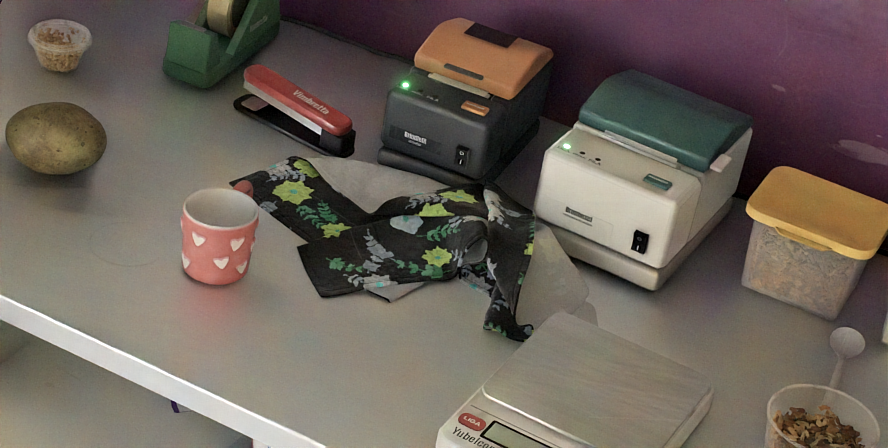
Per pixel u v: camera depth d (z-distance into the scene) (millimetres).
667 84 1981
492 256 1845
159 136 1992
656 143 1883
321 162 1971
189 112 2040
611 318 1843
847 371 1828
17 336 2101
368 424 1659
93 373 2099
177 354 1699
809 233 1837
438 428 1668
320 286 1811
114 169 1929
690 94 1968
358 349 1744
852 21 1934
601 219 1869
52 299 1738
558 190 1879
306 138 2018
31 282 1755
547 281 1847
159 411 2063
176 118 2026
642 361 1737
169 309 1752
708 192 1901
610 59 2085
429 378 1724
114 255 1808
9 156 1920
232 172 1956
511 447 1619
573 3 2075
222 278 1784
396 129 1959
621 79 1948
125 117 2013
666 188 1835
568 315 1779
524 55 1985
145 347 1701
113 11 2198
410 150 1964
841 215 1875
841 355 1826
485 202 1930
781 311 1895
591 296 1868
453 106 1932
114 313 1735
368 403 1682
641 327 1838
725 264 1950
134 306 1748
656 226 1840
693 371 1736
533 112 2045
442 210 1895
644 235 1846
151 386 1693
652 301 1876
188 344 1713
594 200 1863
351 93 2124
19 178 1891
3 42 2104
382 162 1986
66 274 1772
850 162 2006
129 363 1693
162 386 1687
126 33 2161
